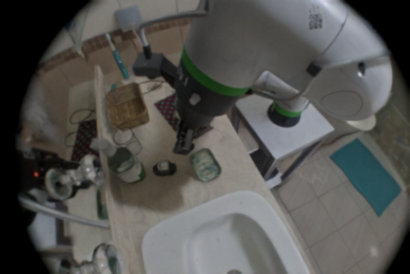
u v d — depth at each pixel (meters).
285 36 0.138
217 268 0.594
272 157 0.725
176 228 0.528
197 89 0.216
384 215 1.360
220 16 0.142
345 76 0.151
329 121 1.415
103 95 0.776
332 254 1.244
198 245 0.613
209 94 0.216
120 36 0.775
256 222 0.542
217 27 0.150
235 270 0.591
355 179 1.514
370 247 1.248
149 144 0.689
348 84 0.155
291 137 0.754
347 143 1.683
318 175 1.542
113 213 0.500
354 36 0.131
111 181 0.561
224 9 0.136
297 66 0.158
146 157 0.663
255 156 1.349
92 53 0.779
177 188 0.607
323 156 1.631
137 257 0.508
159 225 0.531
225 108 0.249
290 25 0.131
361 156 1.622
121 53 0.846
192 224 0.533
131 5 0.673
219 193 0.599
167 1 0.727
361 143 1.685
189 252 0.544
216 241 0.631
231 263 0.602
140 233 0.540
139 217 0.563
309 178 1.530
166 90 0.825
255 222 0.548
